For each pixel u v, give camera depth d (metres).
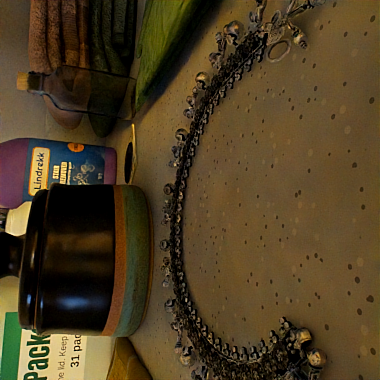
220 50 0.145
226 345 0.120
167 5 0.183
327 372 0.078
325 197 0.084
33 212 0.215
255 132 0.117
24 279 0.201
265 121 0.112
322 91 0.088
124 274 0.213
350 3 0.081
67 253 0.206
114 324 0.223
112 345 0.345
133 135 0.320
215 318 0.134
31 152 0.382
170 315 0.185
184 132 0.178
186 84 0.192
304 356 0.084
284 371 0.089
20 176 0.372
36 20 0.341
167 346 0.185
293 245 0.093
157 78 0.230
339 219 0.079
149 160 0.261
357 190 0.075
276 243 0.101
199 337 0.140
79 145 0.408
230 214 0.129
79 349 0.330
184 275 0.167
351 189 0.076
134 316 0.222
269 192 0.106
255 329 0.107
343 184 0.079
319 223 0.085
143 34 0.276
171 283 0.188
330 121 0.084
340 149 0.080
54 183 0.241
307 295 0.087
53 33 0.342
